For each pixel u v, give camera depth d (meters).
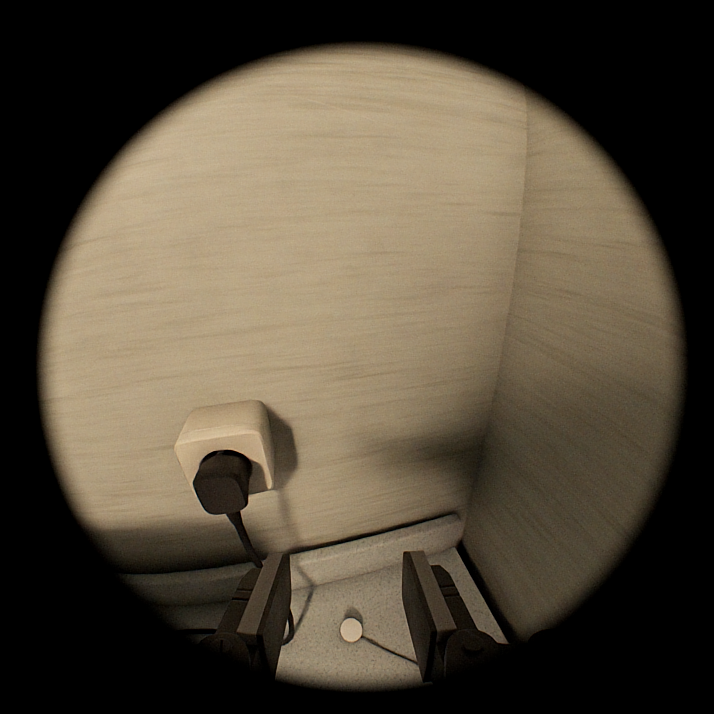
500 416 0.305
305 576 0.325
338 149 0.183
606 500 0.185
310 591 0.333
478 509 0.369
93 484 0.237
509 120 0.197
